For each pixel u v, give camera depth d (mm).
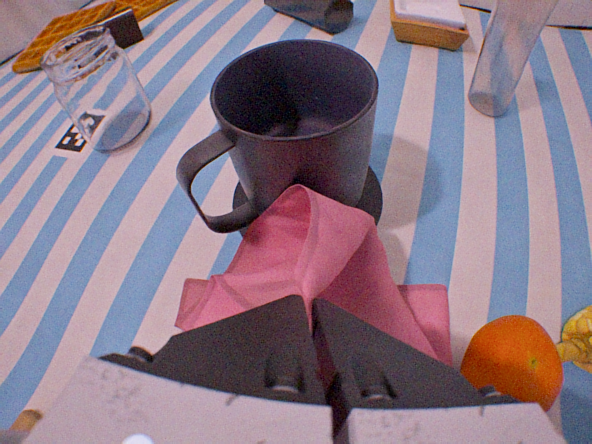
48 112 377
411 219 245
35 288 239
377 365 70
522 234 229
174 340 64
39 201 291
